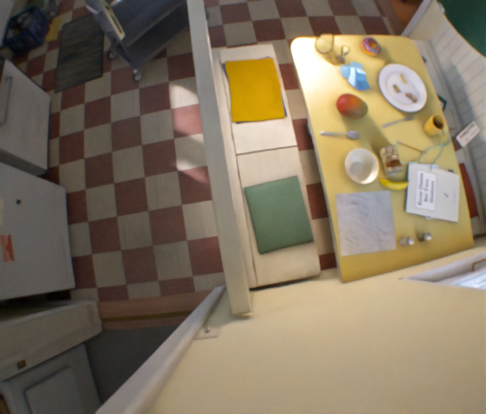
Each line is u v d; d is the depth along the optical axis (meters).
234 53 1.757
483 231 1.602
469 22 0.523
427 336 0.454
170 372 0.515
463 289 0.661
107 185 2.106
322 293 1.155
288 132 1.686
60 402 1.376
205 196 2.090
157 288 2.011
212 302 1.276
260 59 1.742
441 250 1.284
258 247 1.589
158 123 2.163
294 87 2.194
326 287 1.279
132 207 2.084
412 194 1.301
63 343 1.454
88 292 2.005
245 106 1.703
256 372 0.485
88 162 2.131
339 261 1.284
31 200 1.609
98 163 2.129
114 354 1.945
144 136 2.151
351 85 1.392
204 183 2.102
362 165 1.330
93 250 2.045
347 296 0.992
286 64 2.221
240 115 1.694
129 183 2.106
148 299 1.997
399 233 1.297
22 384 1.156
